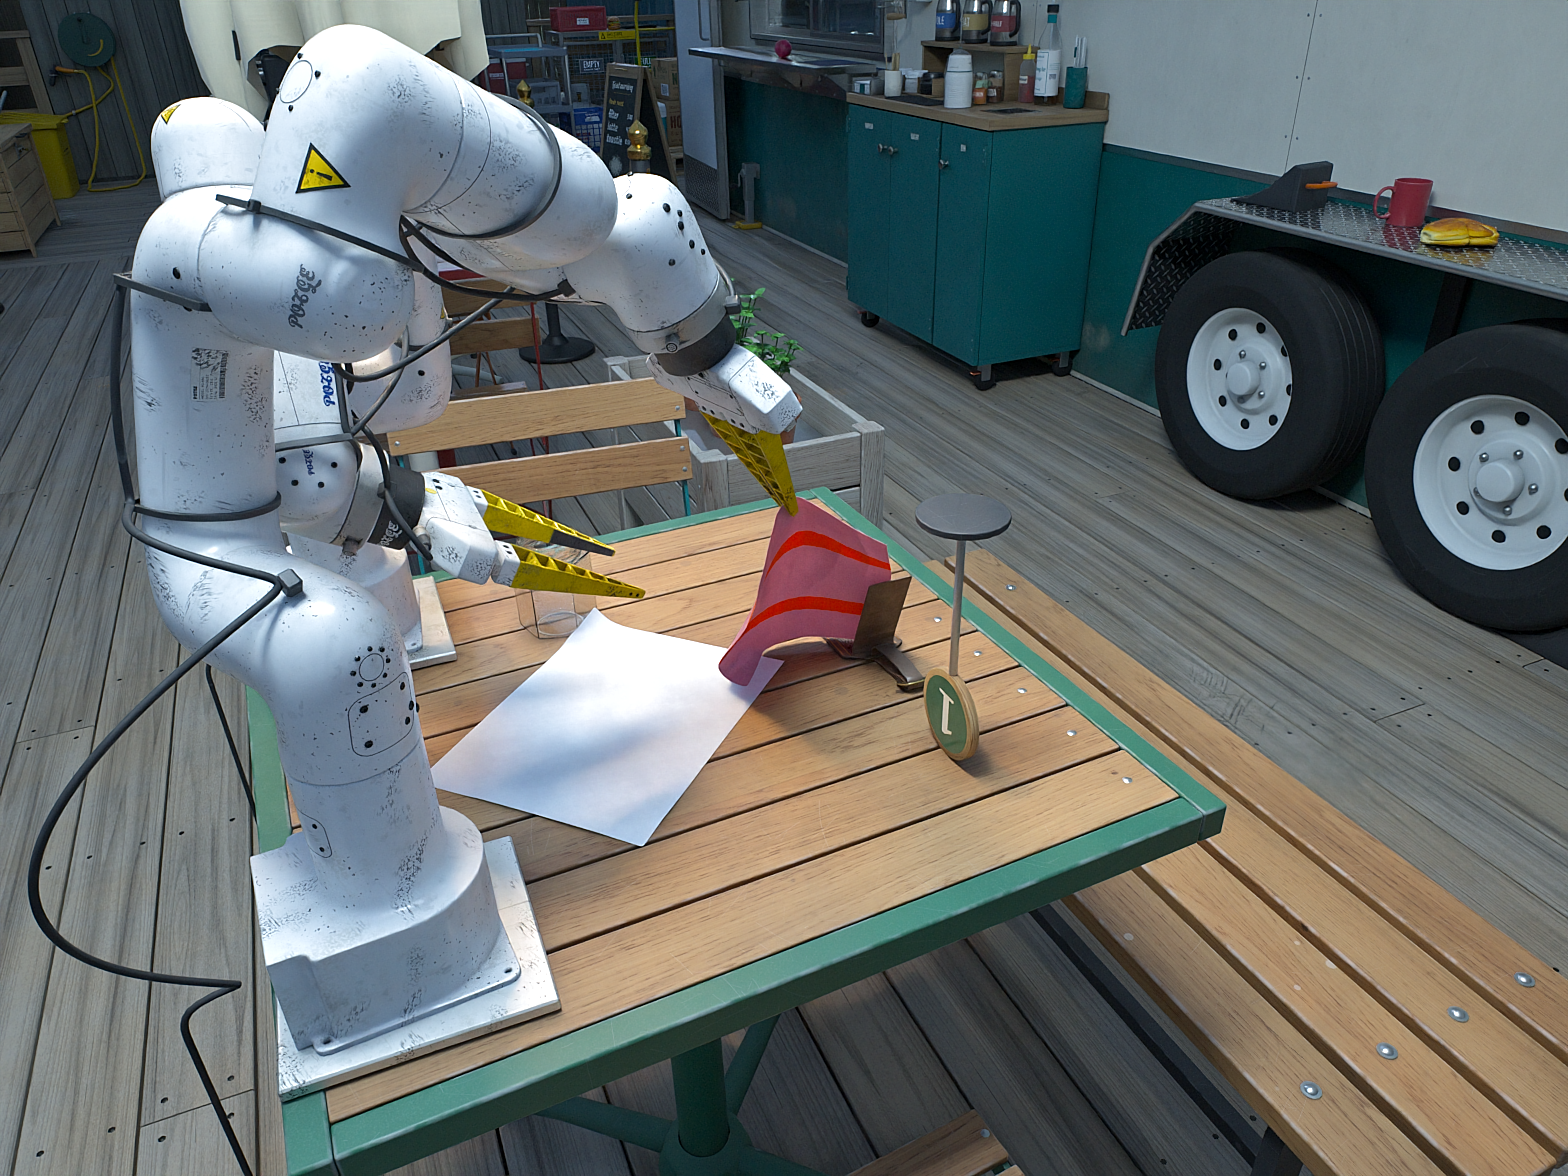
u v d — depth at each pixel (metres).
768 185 6.197
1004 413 3.708
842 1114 1.461
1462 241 2.367
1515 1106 0.952
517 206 0.611
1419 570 2.550
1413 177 2.641
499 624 1.138
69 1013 1.629
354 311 0.539
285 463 0.709
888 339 4.460
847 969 0.753
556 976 0.738
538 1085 0.672
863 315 4.568
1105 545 2.866
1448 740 2.124
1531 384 2.219
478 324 2.219
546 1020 0.707
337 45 0.523
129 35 8.090
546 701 1.016
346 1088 0.667
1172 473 3.249
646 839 0.851
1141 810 0.871
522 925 0.763
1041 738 0.953
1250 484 2.979
